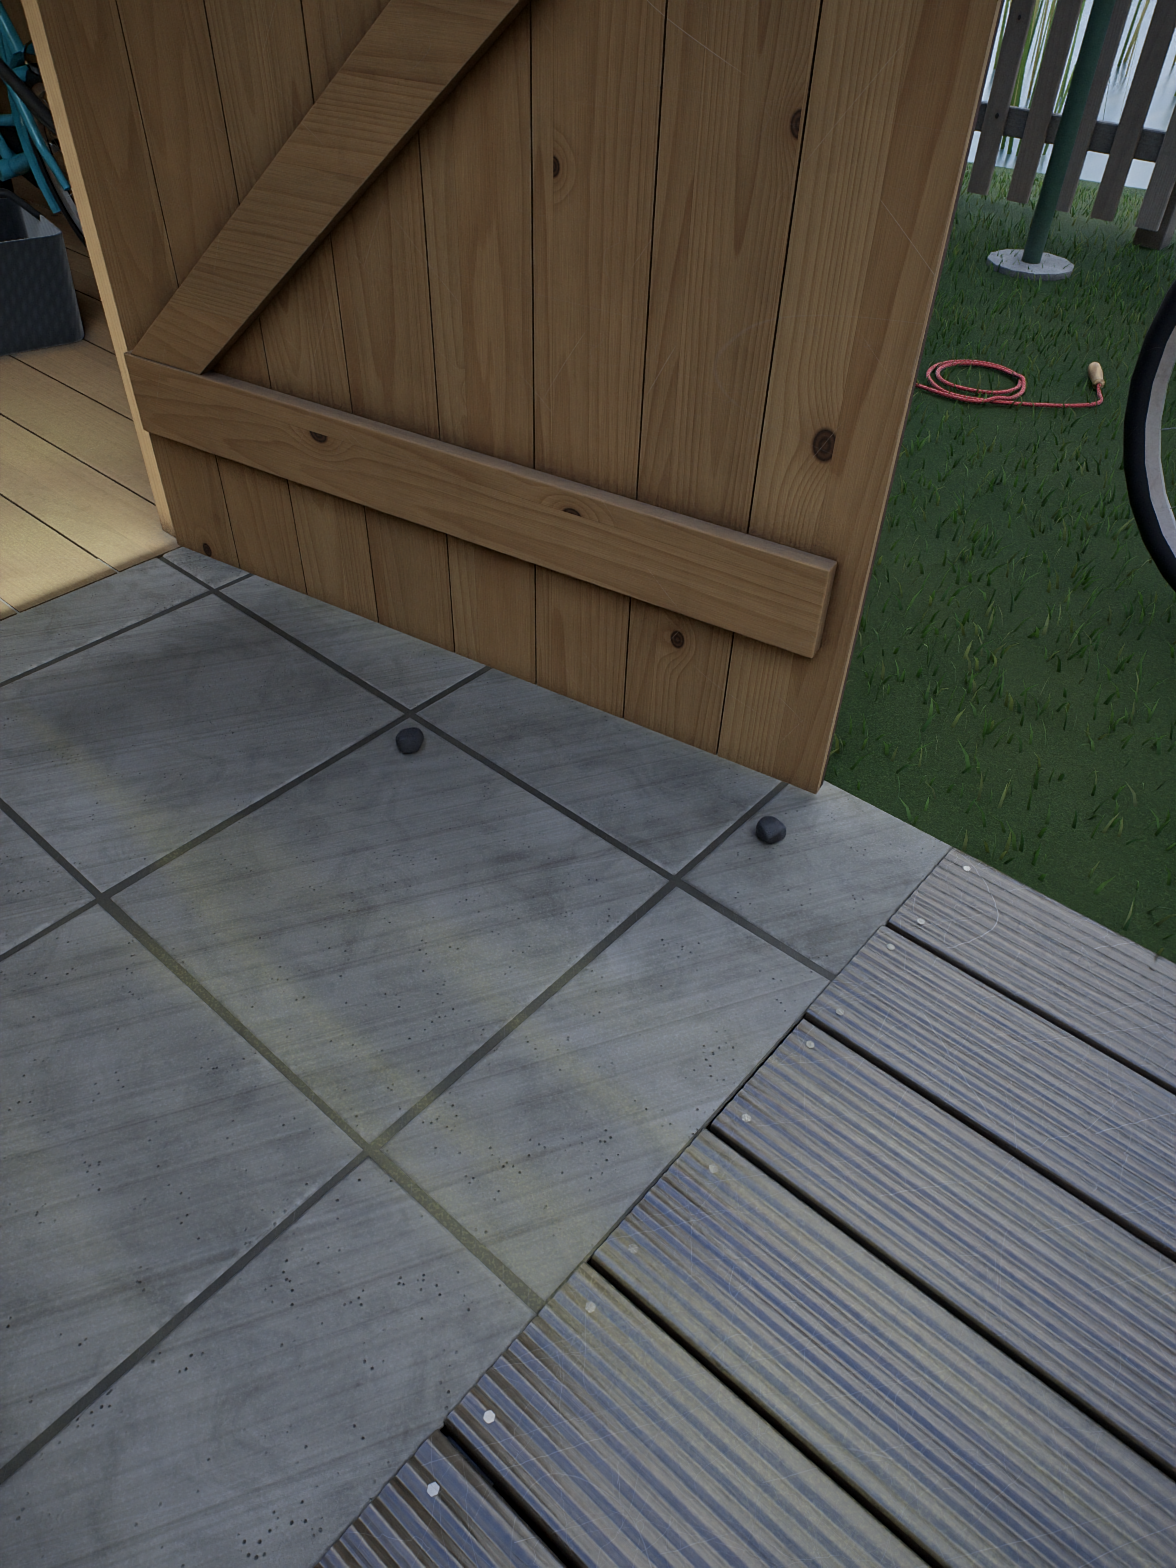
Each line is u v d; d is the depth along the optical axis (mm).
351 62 947
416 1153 864
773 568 1015
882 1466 705
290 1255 798
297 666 1354
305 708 1290
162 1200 826
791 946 1039
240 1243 803
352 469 1233
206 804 1160
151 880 1076
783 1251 810
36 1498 678
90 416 1888
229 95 1055
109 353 2111
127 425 1865
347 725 1269
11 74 1762
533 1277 793
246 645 1385
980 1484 699
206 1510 676
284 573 1445
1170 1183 862
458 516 1188
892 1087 921
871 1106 906
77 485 1693
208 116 1083
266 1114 884
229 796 1170
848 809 1187
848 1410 729
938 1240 821
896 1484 697
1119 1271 809
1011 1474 705
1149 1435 724
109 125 1157
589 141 896
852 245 836
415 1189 842
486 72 908
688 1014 974
